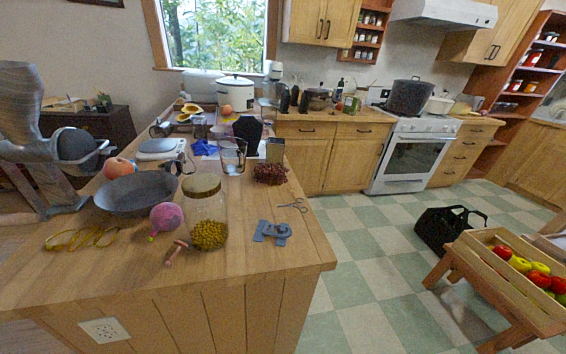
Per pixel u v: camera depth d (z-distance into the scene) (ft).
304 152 5.992
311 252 1.589
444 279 4.845
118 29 5.081
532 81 7.602
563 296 3.042
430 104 6.399
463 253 3.758
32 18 4.675
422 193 8.085
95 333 1.477
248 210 1.943
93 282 1.254
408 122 5.973
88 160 1.609
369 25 5.910
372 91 7.169
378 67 6.960
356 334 3.710
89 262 1.362
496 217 7.147
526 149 8.294
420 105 5.848
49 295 1.172
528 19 6.128
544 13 5.970
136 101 6.018
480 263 3.498
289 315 2.049
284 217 1.903
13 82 1.191
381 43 6.245
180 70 5.706
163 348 1.864
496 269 3.282
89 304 1.211
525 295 3.135
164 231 1.640
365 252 5.328
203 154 2.842
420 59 7.117
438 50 7.094
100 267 1.339
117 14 4.931
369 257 5.202
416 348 3.606
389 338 3.701
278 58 6.168
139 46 5.345
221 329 1.900
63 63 5.214
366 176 7.075
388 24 6.292
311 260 1.527
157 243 1.537
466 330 3.929
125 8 4.904
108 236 1.552
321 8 4.878
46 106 5.021
